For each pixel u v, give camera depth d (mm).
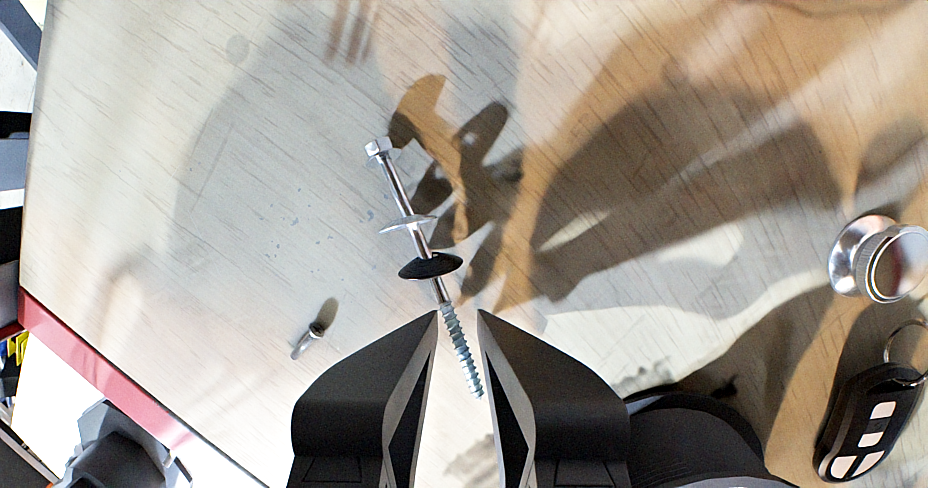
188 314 158
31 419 488
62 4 77
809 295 93
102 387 198
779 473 137
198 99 99
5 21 133
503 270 122
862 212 73
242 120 103
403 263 128
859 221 73
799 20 52
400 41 82
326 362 160
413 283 132
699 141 79
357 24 79
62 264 150
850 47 51
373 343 103
